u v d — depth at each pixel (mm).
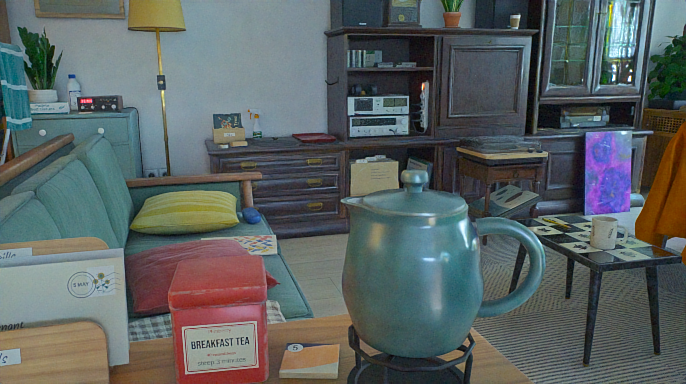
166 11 3003
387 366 449
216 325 504
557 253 3039
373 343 459
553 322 2215
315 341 608
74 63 3278
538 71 3682
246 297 502
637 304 2379
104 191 1767
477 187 3656
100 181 1755
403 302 426
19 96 1869
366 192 3490
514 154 3084
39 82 3117
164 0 2993
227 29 3475
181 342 502
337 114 3515
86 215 1434
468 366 473
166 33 3381
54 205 1243
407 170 464
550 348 2010
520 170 3130
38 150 1719
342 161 3367
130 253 1861
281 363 550
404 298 425
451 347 453
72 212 1333
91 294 538
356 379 519
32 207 1071
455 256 428
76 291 534
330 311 2342
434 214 427
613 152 3841
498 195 3349
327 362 551
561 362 1914
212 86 3528
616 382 1790
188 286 501
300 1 3561
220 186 2411
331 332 629
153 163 3534
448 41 3427
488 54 3535
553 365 1895
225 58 3511
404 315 427
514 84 3637
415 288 423
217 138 3388
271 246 1889
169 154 3549
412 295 424
